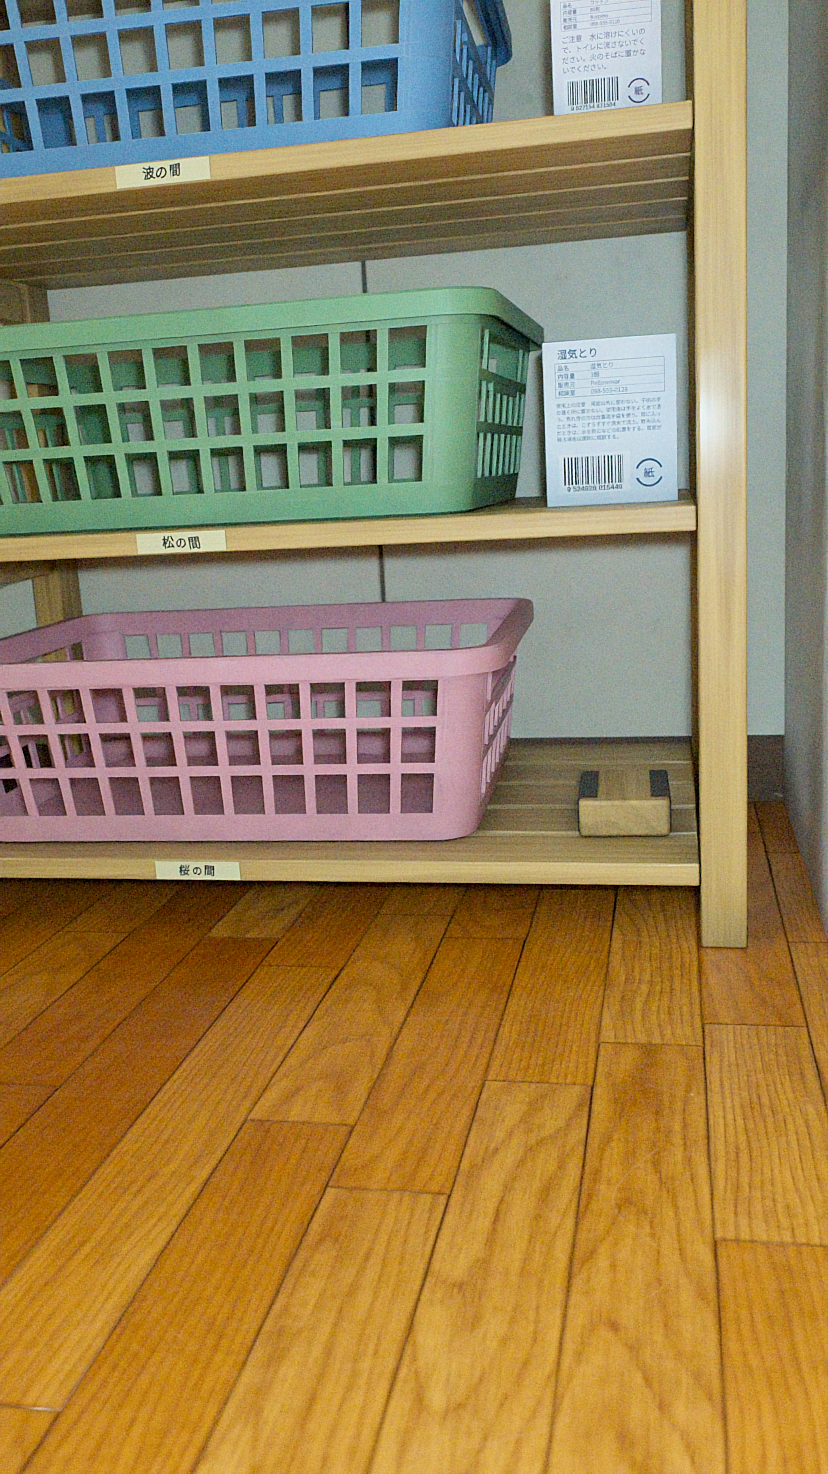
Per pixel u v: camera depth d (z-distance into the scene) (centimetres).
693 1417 41.1
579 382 81.0
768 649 109.0
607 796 85.6
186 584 118.3
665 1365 43.5
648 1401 41.9
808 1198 52.6
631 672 111.8
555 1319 46.1
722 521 73.9
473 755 85.0
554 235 101.2
